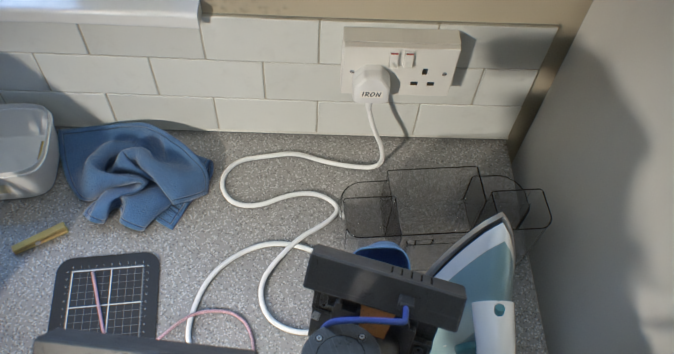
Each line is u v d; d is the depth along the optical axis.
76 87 0.861
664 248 0.569
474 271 0.588
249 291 0.802
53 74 0.839
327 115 0.910
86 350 0.338
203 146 0.928
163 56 0.810
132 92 0.869
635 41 0.630
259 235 0.848
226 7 0.751
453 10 0.755
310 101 0.885
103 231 0.841
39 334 0.759
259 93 0.870
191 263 0.821
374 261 0.483
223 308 0.788
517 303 0.812
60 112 0.906
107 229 0.843
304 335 0.774
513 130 0.954
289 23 0.762
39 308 0.777
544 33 0.778
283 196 0.878
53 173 0.870
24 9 0.717
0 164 0.890
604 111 0.693
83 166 0.860
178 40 0.787
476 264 0.585
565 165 0.795
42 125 0.902
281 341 0.768
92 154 0.865
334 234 0.855
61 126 0.935
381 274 0.463
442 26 0.767
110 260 0.814
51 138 0.862
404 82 0.800
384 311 0.469
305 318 0.786
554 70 0.844
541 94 0.885
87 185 0.843
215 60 0.817
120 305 0.781
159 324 0.773
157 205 0.839
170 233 0.844
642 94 0.614
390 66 0.764
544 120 0.870
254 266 0.822
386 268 0.474
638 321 0.610
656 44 0.591
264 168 0.911
